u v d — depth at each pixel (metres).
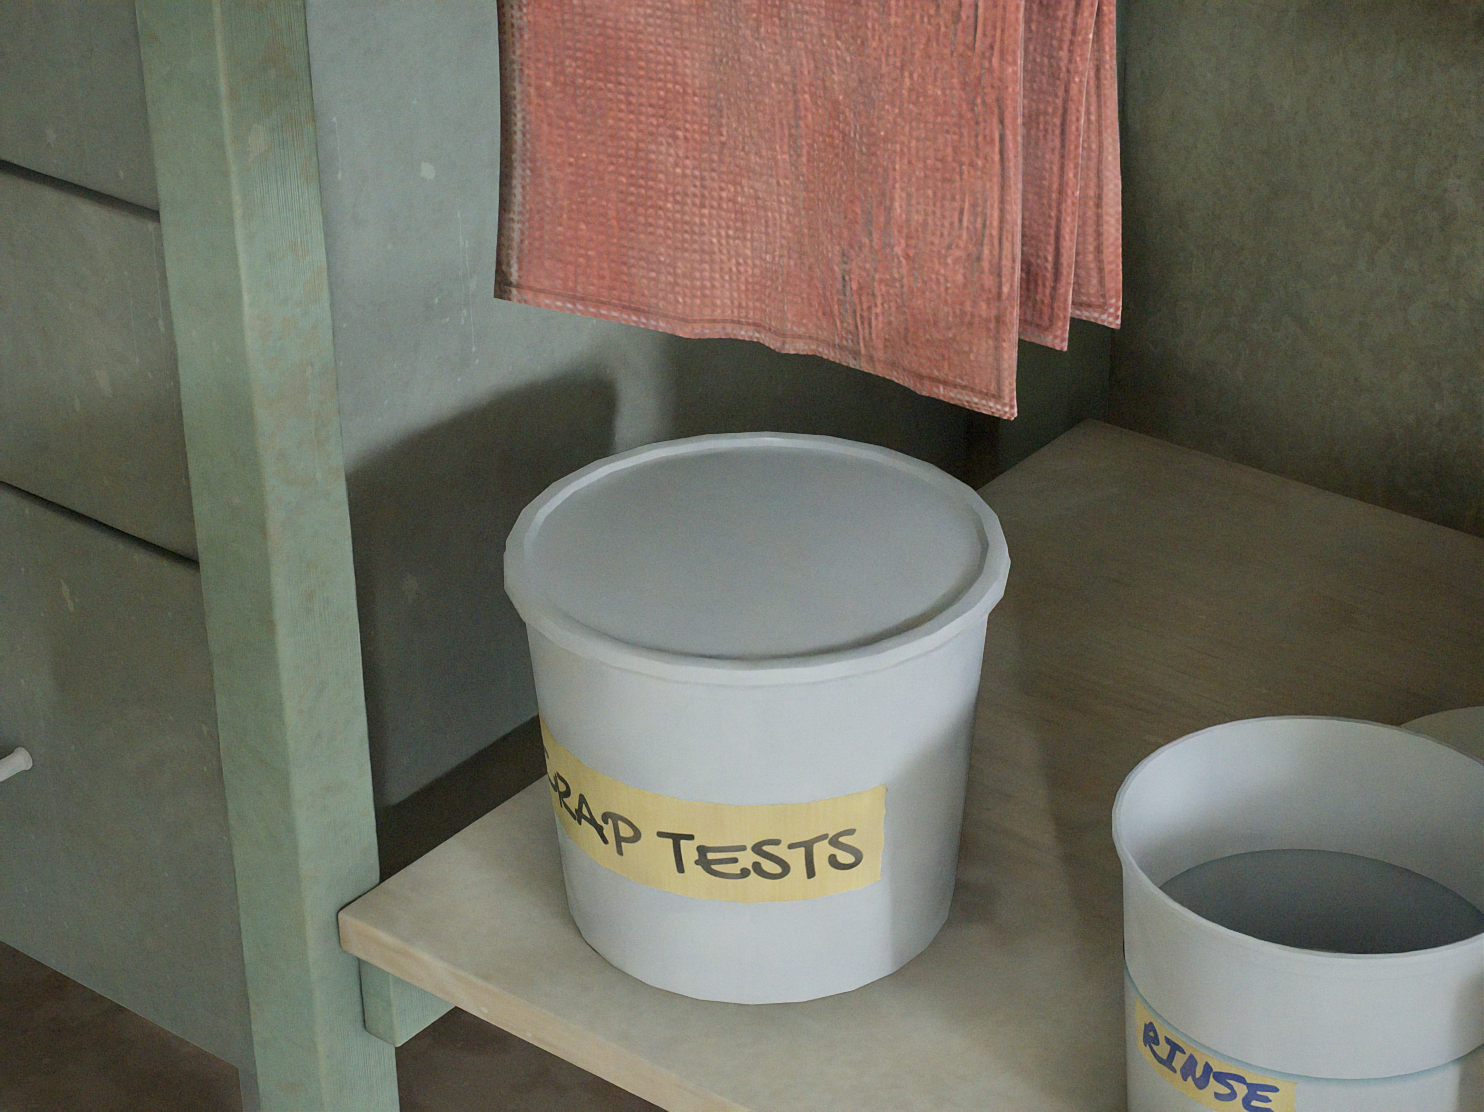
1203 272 1.652
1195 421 1.695
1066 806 1.358
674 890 1.210
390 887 1.311
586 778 1.208
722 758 1.167
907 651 1.154
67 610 1.381
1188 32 1.599
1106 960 1.258
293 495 1.201
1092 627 1.496
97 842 1.442
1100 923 1.281
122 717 1.387
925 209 0.798
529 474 1.457
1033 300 0.845
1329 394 1.633
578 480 1.274
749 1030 1.220
